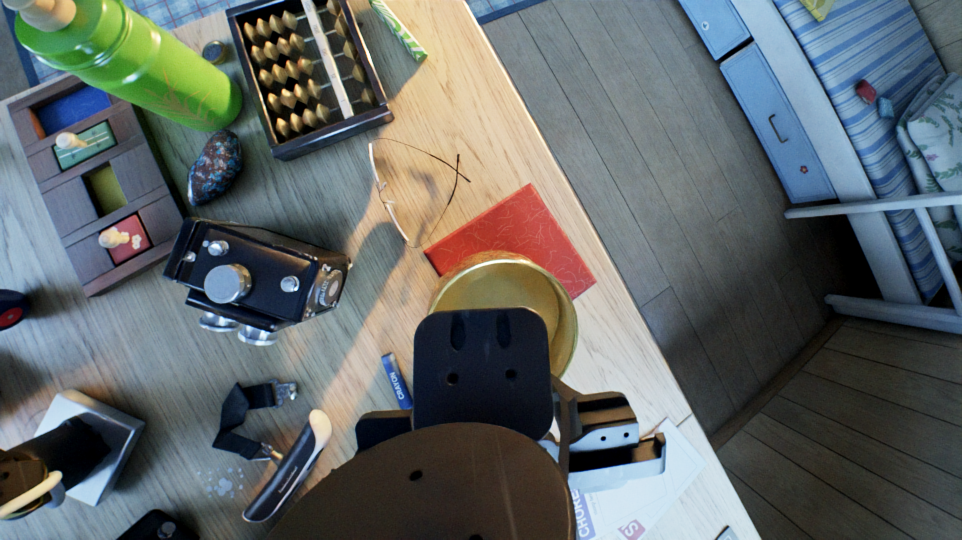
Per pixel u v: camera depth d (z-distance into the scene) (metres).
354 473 0.072
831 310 1.476
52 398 0.287
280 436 0.339
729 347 1.317
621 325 0.451
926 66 1.308
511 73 1.267
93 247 0.307
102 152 0.324
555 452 0.149
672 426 0.444
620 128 1.339
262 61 0.373
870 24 1.233
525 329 0.122
